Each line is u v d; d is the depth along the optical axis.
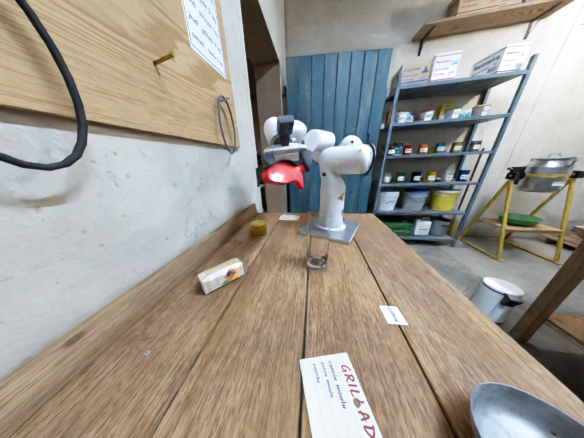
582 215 1.907
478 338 0.248
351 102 1.631
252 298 0.344
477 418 0.166
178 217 0.418
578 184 1.803
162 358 0.243
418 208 1.949
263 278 0.402
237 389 0.205
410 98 1.757
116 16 0.266
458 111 1.536
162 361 0.239
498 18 1.381
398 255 0.467
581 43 1.424
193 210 0.470
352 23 1.633
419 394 0.193
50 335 0.216
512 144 1.773
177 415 0.186
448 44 1.570
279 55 1.516
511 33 1.473
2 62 0.171
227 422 0.179
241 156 0.773
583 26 1.385
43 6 0.195
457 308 0.298
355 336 0.260
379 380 0.207
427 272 0.394
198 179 0.488
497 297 1.032
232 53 0.667
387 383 0.204
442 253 1.879
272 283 0.384
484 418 0.167
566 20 1.391
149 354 0.249
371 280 0.377
